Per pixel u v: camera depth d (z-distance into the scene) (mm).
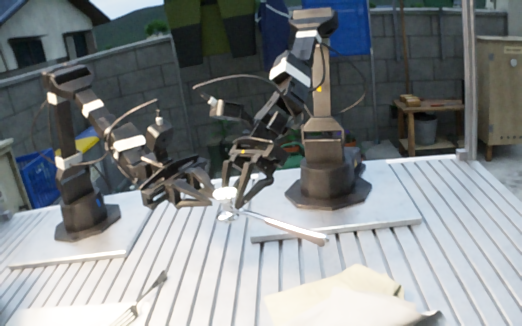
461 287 716
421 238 852
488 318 620
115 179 3145
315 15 860
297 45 804
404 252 820
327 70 946
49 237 1035
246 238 959
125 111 3289
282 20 2422
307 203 994
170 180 734
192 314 740
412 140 2974
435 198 1002
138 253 931
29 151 2458
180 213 1091
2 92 2163
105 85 3162
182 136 3423
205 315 715
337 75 3206
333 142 975
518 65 2679
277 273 804
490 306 643
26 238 1091
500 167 2964
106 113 817
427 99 3101
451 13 2914
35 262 922
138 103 3262
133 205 1141
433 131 3028
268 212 997
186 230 1002
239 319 698
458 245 828
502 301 648
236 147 759
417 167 1217
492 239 824
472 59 1059
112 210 1109
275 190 1105
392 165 1216
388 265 794
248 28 2635
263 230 923
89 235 999
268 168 676
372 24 2996
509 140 2978
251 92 3263
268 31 2489
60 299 804
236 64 3145
